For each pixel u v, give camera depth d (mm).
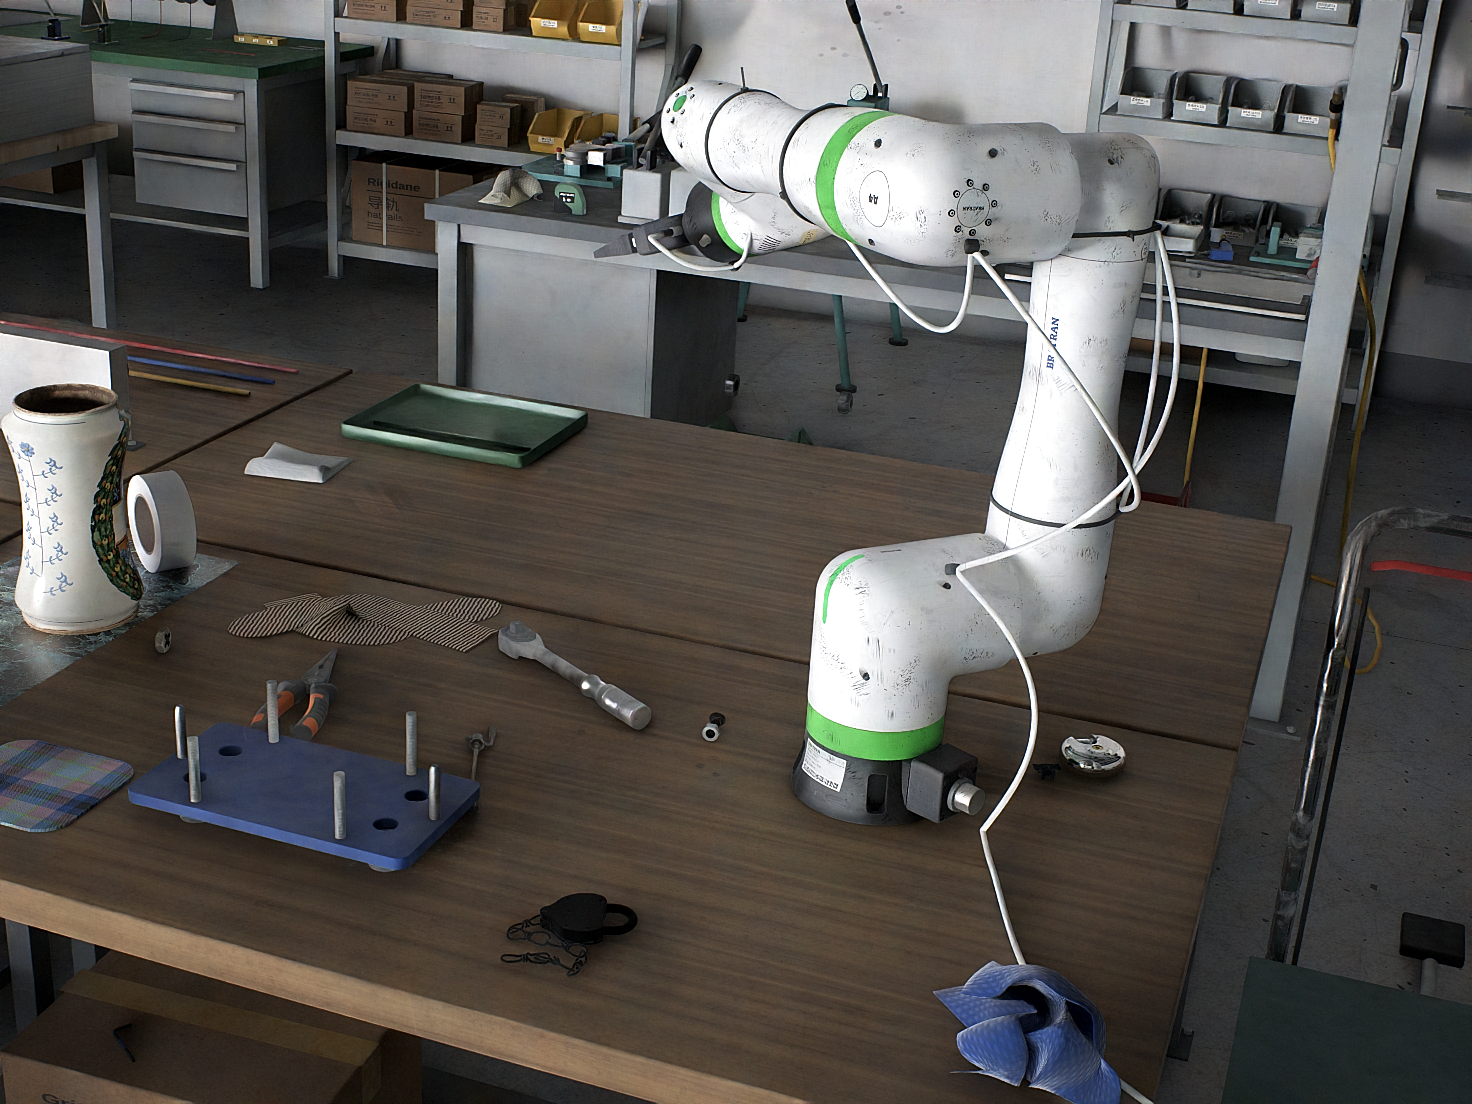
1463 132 6097
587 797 1859
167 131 6794
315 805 1734
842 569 1795
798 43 6731
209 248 7452
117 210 7175
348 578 2327
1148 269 4143
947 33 6545
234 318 6531
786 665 2168
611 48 6470
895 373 6371
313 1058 2220
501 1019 1519
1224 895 3390
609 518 2569
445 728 1976
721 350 4872
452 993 1546
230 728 1862
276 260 7331
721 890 1716
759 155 1860
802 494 2702
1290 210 6169
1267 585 2483
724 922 1668
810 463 2830
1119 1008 1580
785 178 1798
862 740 1819
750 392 6071
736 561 2453
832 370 6360
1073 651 2251
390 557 2397
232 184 6776
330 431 2838
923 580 1794
